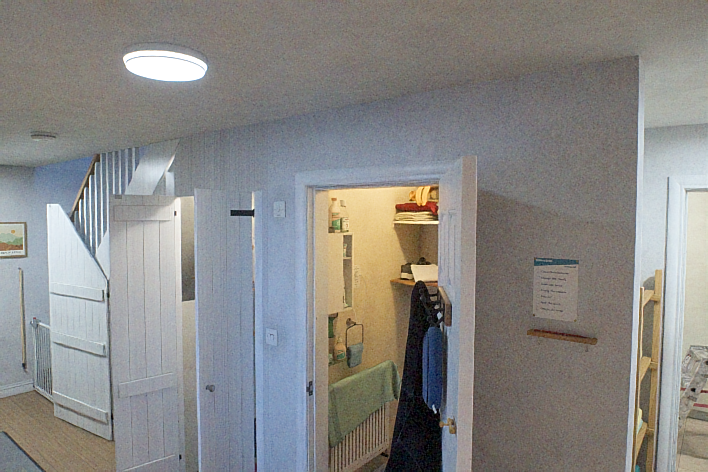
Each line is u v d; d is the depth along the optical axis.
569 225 1.568
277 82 1.765
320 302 2.395
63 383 4.095
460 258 1.091
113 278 2.823
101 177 3.762
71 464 3.399
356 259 2.945
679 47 1.347
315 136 2.275
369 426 2.992
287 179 2.405
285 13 1.155
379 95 1.954
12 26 1.209
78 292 3.878
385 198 3.174
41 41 1.321
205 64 1.475
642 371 2.358
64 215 3.978
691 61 1.466
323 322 2.418
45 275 4.922
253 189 2.575
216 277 2.346
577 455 1.571
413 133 1.934
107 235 3.711
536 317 1.646
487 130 1.736
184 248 4.002
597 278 1.519
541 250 1.629
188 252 4.083
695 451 3.595
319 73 1.652
